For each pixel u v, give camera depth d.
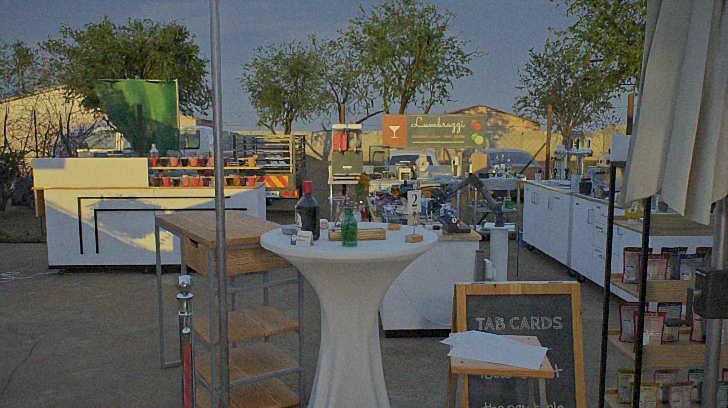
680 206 1.479
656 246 4.403
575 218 5.818
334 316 2.286
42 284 5.816
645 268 2.413
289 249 2.077
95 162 6.119
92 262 6.195
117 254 6.195
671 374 2.770
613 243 5.004
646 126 1.635
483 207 8.219
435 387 3.458
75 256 6.181
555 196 6.359
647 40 1.630
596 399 3.303
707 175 1.429
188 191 6.144
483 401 2.481
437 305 4.260
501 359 1.920
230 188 6.150
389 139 8.431
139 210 6.129
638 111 1.665
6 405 3.228
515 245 7.856
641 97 1.658
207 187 6.140
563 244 6.136
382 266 2.129
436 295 4.251
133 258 6.206
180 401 3.277
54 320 4.697
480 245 7.855
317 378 2.471
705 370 1.684
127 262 6.208
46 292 5.525
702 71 1.446
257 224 3.259
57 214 6.122
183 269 3.178
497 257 4.604
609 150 5.687
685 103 1.513
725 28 1.417
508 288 2.530
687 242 4.409
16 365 3.785
